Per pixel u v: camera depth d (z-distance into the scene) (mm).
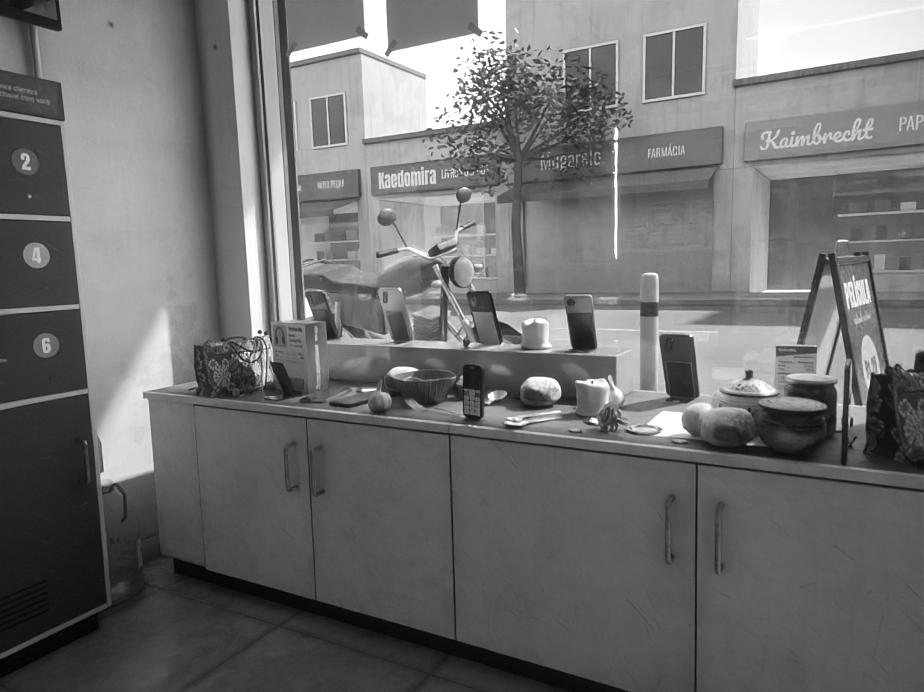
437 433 1474
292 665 1571
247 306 2293
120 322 2053
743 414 1209
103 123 1988
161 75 2145
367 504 1593
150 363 2144
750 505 1171
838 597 1123
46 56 1849
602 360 1631
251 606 1847
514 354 1745
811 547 1133
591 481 1309
